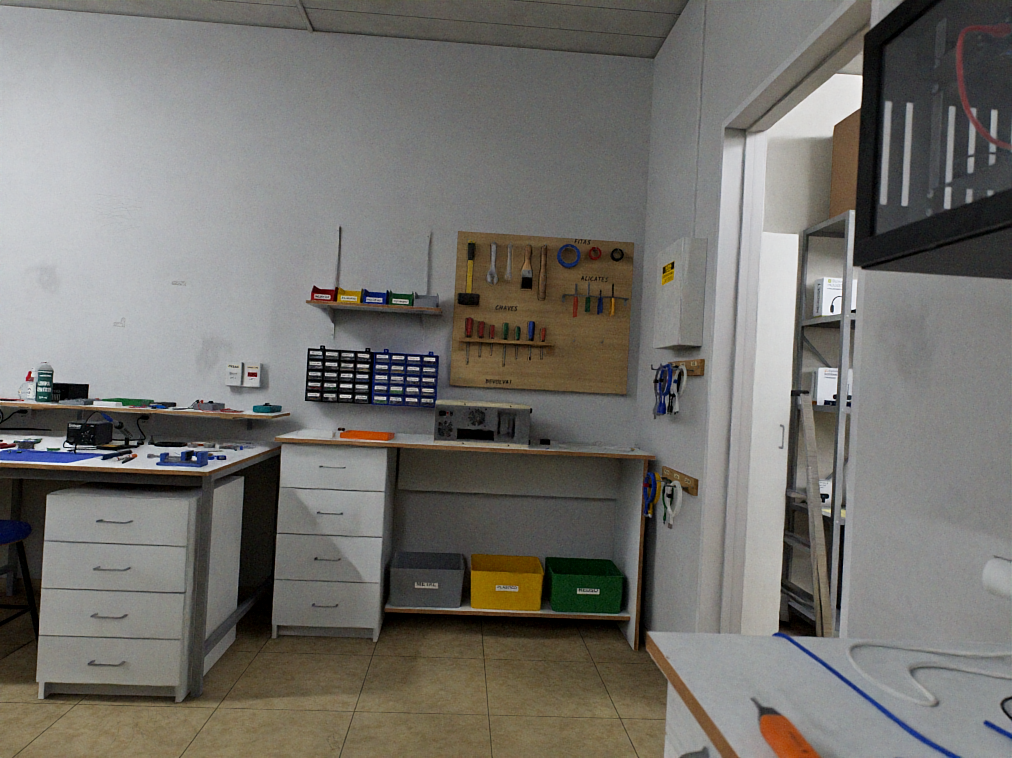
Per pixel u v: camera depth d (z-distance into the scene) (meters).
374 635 2.784
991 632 1.069
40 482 3.145
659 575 2.788
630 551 2.974
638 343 3.306
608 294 3.268
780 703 0.735
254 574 3.199
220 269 3.194
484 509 3.261
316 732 2.055
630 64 3.307
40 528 3.144
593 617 2.906
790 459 3.347
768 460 2.890
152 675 2.169
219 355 3.192
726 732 0.665
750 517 2.885
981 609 1.091
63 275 3.153
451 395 3.253
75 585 2.157
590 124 3.295
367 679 2.433
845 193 3.125
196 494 2.280
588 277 3.262
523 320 3.244
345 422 3.225
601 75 3.299
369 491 2.771
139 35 3.176
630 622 2.911
